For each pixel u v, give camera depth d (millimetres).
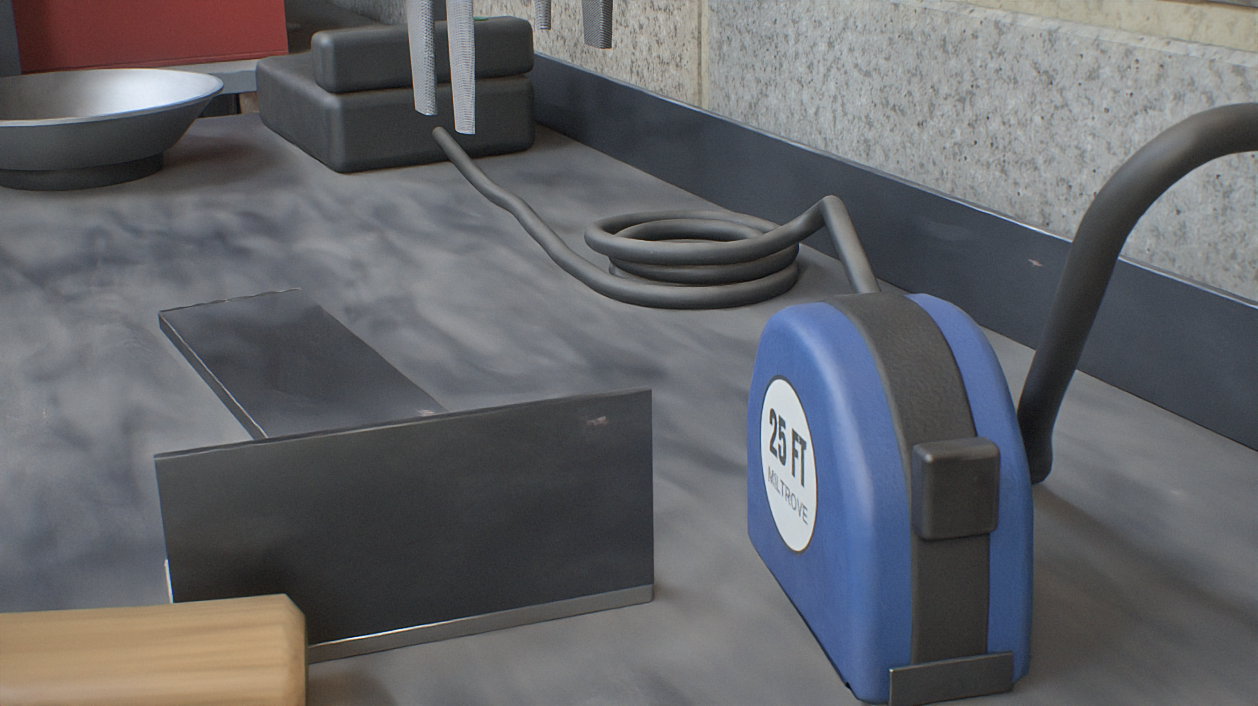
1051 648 320
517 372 483
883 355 302
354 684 312
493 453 318
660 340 510
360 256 612
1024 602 301
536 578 330
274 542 308
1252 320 408
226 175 754
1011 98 509
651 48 752
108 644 277
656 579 352
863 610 294
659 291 538
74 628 281
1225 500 386
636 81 773
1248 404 414
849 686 301
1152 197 244
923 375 300
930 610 295
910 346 304
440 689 309
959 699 303
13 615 285
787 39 633
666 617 335
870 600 293
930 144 554
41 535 379
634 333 517
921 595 294
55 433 441
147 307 553
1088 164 480
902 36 559
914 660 298
